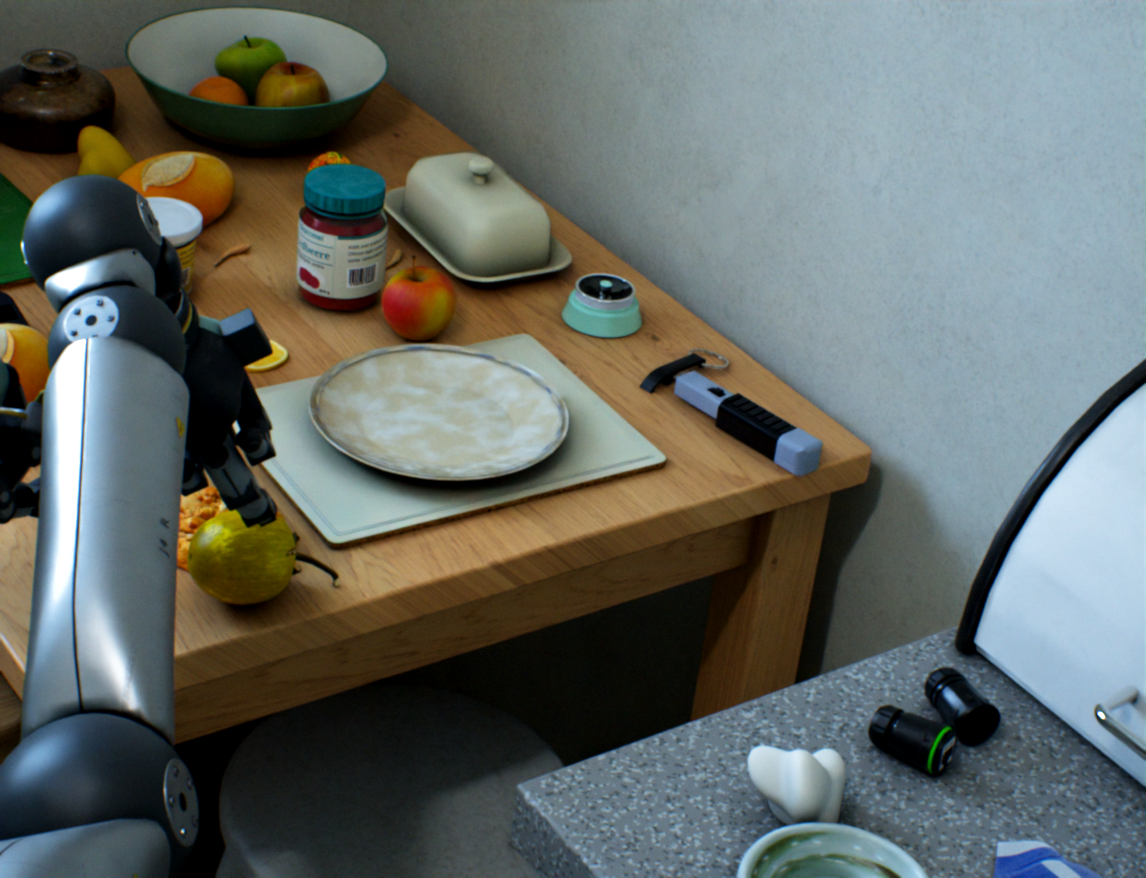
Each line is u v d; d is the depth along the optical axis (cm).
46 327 179.9
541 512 164.8
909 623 183.8
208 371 133.7
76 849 97.3
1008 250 164.8
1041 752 120.8
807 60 179.0
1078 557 121.5
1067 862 108.8
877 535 184.8
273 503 144.3
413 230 198.3
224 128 205.5
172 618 113.1
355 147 215.7
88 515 112.9
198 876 235.9
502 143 220.1
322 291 185.7
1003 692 125.1
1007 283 165.6
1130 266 155.2
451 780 184.7
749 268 191.3
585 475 168.7
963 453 173.8
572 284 196.3
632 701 222.7
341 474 165.0
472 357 178.9
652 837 111.5
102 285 122.8
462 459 167.8
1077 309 160.3
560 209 214.0
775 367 191.3
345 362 175.6
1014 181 162.7
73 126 206.0
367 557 157.5
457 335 186.2
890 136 172.8
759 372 186.5
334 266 184.3
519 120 216.6
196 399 133.0
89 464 114.7
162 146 211.1
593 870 109.2
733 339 195.4
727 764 117.0
